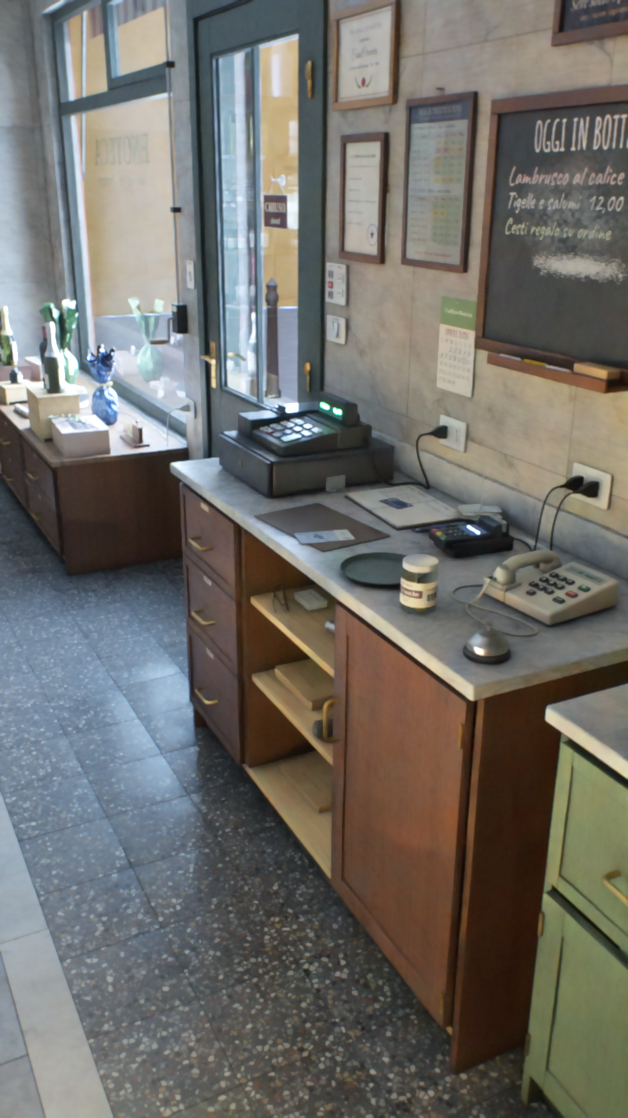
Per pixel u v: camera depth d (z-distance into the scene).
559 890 1.703
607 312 2.029
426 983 2.028
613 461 2.105
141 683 3.572
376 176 2.747
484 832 1.807
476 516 2.388
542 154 2.128
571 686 1.781
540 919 1.758
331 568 2.155
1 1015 2.155
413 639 1.821
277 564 2.670
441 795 1.846
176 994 2.210
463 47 2.336
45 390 4.710
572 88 2.041
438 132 2.458
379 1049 2.075
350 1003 2.189
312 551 2.253
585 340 2.099
